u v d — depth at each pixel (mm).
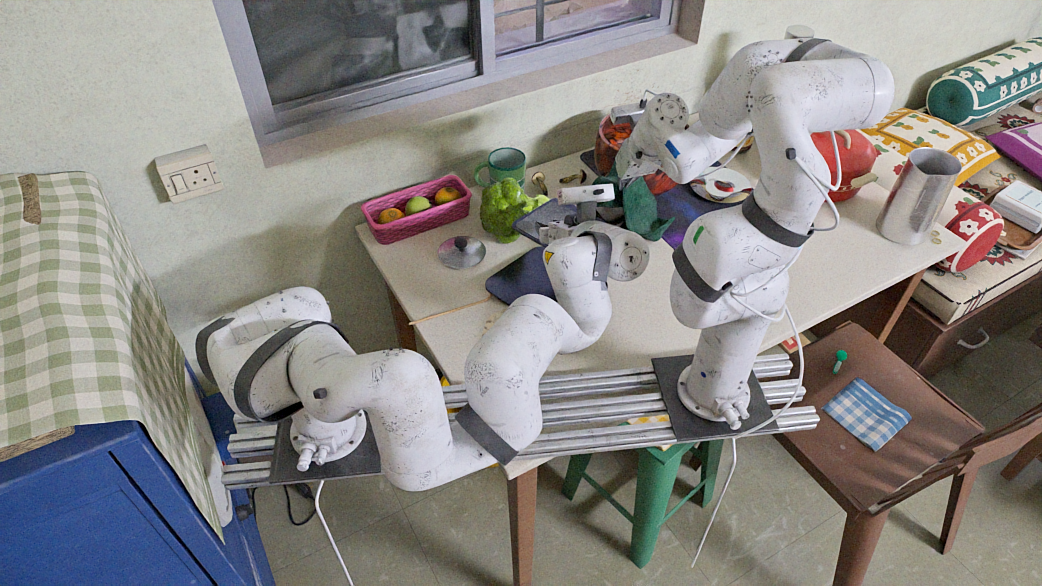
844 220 1606
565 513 1893
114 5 1102
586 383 1234
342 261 1674
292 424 1156
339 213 1581
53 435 798
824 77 783
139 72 1183
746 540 1835
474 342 1344
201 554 1034
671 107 1147
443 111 1574
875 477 1495
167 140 1281
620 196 1491
